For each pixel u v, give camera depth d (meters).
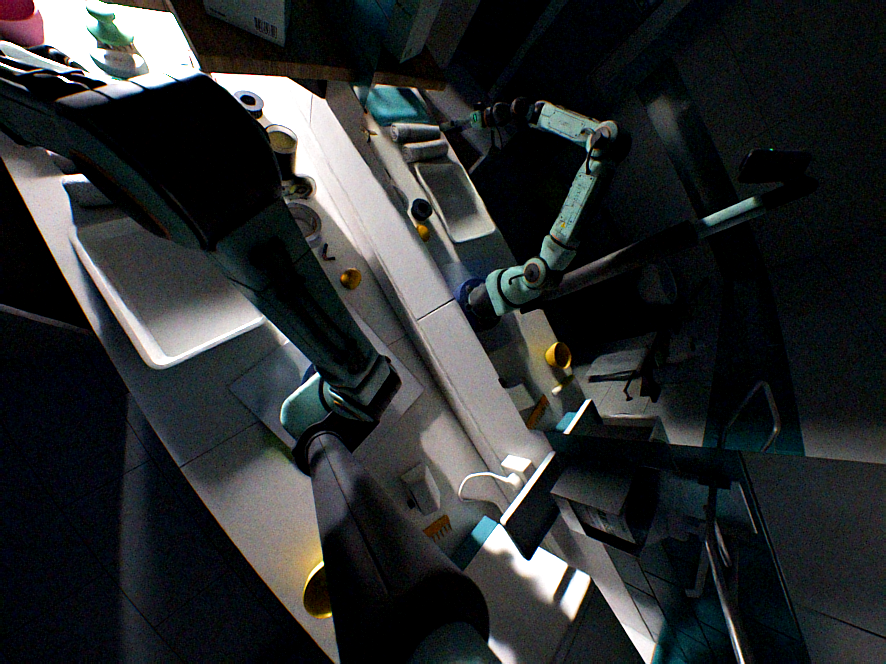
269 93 0.654
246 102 0.605
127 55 0.472
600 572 0.602
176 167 0.088
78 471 0.816
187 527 0.943
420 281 0.580
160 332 0.442
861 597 0.226
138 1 0.876
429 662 0.061
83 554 0.773
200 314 0.483
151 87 0.084
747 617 0.344
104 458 0.861
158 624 0.827
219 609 0.928
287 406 0.381
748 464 0.260
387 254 0.631
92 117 0.072
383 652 0.067
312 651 0.984
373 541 0.105
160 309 0.449
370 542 0.105
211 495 0.433
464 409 0.690
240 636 0.937
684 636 0.475
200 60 0.290
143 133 0.080
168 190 0.088
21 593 0.678
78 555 0.766
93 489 0.826
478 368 0.573
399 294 0.664
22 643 0.653
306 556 0.486
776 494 0.250
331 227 0.675
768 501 0.259
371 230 0.635
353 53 0.404
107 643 0.747
